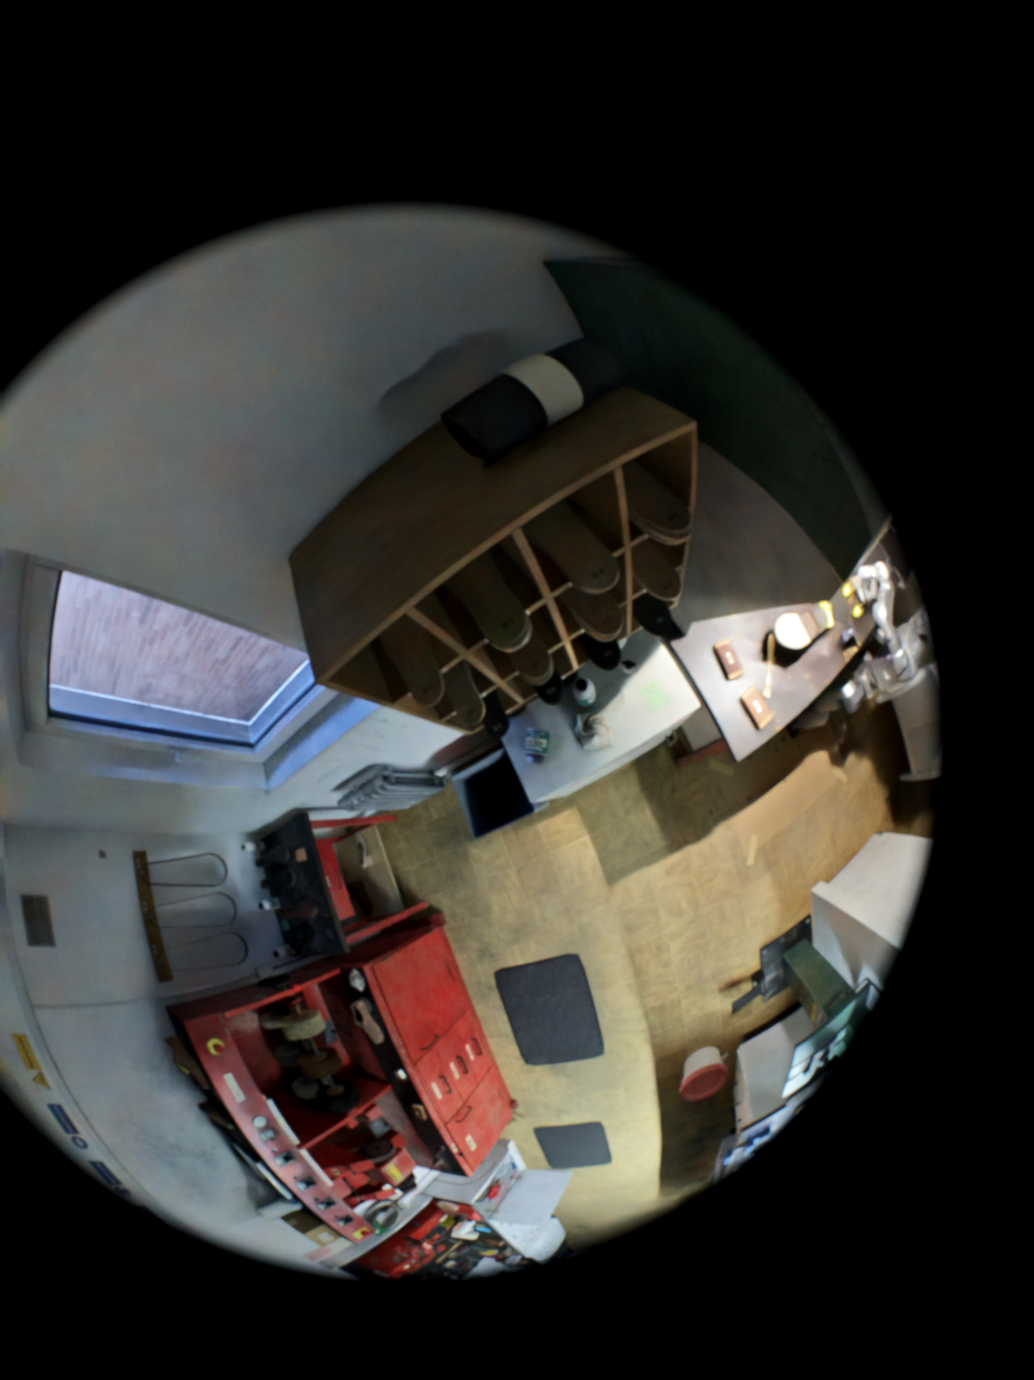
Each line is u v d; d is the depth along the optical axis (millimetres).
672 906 1222
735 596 376
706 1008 888
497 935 1779
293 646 846
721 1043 699
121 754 886
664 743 1395
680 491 255
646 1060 983
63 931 716
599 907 1468
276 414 269
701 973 997
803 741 839
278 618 620
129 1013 756
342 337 186
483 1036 1635
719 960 950
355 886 2084
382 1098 1115
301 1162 520
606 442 203
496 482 278
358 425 326
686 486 235
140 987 888
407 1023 1267
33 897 653
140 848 1280
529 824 1789
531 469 254
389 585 344
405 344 213
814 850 696
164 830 1398
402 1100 1048
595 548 329
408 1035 1221
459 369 262
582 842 1595
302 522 451
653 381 168
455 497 307
